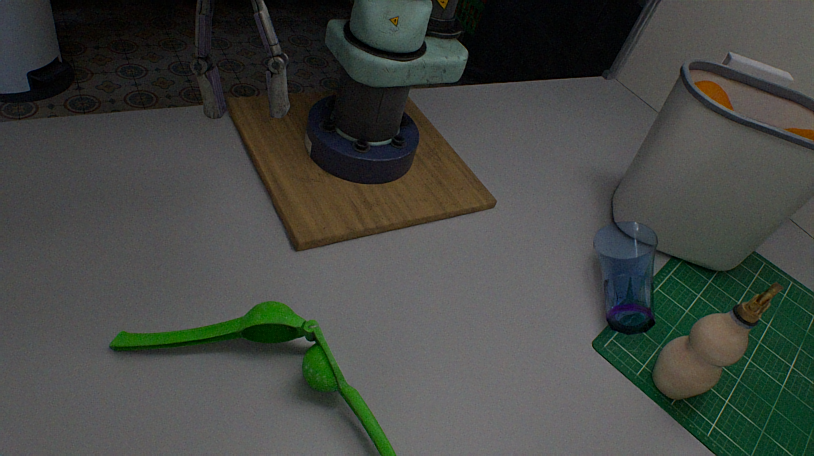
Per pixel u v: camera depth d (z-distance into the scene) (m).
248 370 0.547
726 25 1.065
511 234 0.797
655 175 0.768
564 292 0.736
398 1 0.646
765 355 0.737
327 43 0.722
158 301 0.578
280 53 0.382
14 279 0.555
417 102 1.004
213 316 0.581
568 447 0.569
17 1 1.668
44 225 0.612
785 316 0.809
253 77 2.292
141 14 2.453
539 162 0.956
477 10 2.838
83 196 0.656
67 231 0.614
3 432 0.451
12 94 1.833
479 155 0.926
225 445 0.489
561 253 0.793
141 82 2.083
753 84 0.777
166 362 0.532
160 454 0.470
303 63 2.473
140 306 0.569
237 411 0.514
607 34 1.918
